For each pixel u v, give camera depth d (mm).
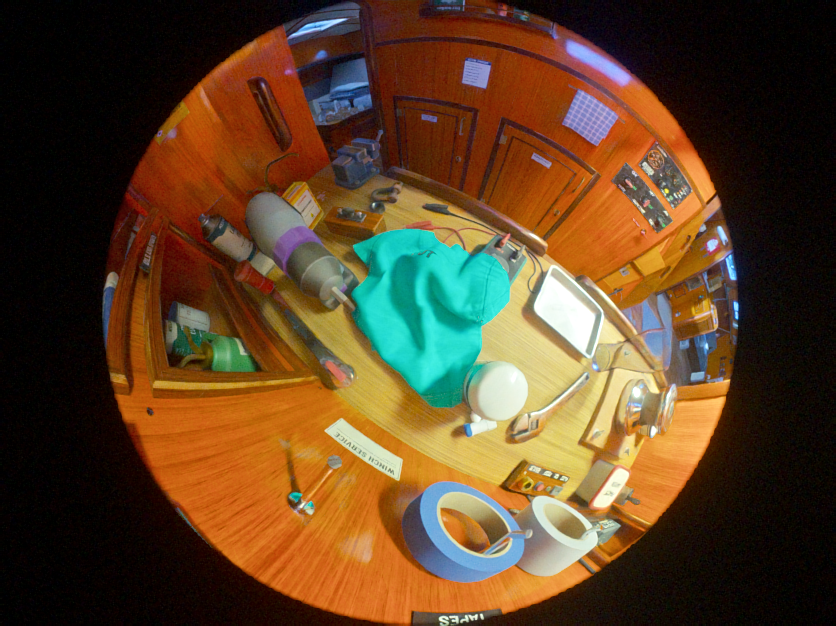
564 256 1099
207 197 181
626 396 219
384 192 382
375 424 262
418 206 373
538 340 298
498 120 591
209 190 175
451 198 363
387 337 280
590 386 269
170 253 139
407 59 375
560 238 1007
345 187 391
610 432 218
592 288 296
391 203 377
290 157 318
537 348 295
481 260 291
